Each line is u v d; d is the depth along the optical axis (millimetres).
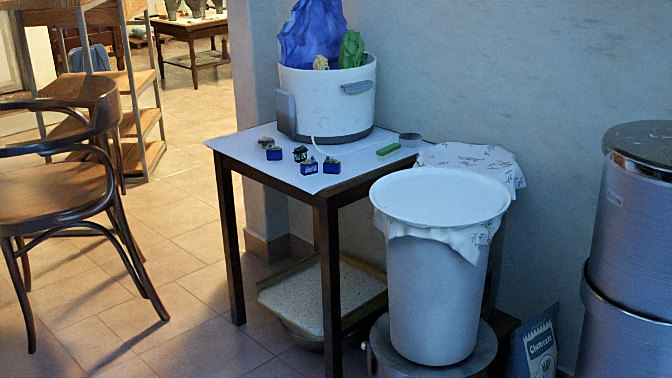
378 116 1965
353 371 1896
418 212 1261
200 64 4949
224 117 4222
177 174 3343
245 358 1965
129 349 2019
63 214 1867
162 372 1914
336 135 1782
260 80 2214
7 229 1812
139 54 6172
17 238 2248
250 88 2228
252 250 2538
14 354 2006
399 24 1794
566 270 1628
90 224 1925
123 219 2004
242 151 1780
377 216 1304
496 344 1431
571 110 1488
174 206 2985
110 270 2469
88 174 2133
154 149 3512
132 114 3470
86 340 2066
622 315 1019
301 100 1756
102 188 2021
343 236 2272
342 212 2235
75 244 2671
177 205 2994
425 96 1803
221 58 5150
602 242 1042
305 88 1734
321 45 1838
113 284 2376
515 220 1701
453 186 1369
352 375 1880
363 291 1997
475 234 1214
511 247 1737
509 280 1776
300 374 1891
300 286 2036
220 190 1924
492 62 1608
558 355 1726
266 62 2210
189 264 2495
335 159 1604
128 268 2042
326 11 1840
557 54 1472
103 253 2594
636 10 1310
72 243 2681
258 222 2455
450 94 1736
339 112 1754
